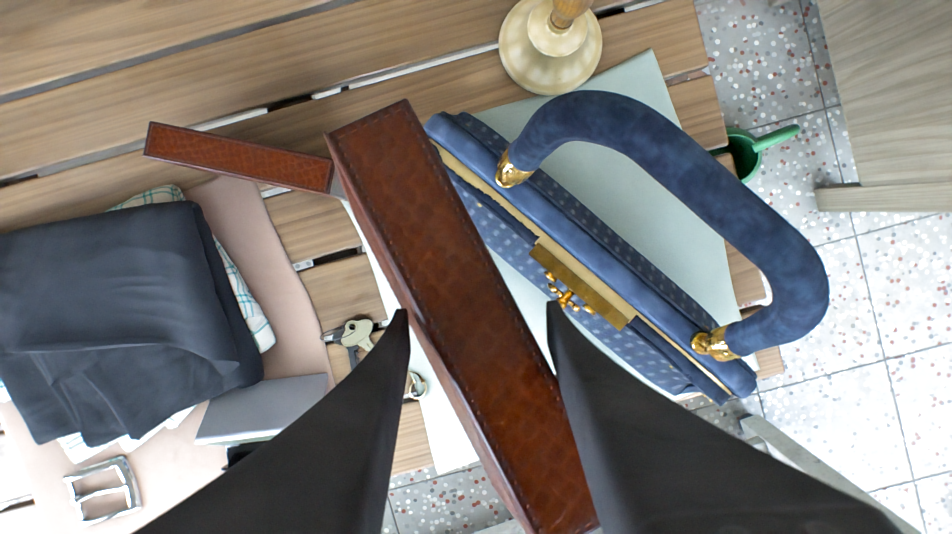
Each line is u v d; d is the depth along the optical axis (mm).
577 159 553
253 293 564
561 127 276
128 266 517
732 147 1278
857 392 1317
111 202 559
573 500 175
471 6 544
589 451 135
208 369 542
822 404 1320
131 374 548
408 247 180
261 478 113
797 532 93
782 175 1285
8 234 539
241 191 556
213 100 551
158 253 513
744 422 1283
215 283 535
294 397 545
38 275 517
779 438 1174
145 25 547
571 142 552
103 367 546
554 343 185
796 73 1270
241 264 562
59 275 515
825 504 98
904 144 990
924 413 1320
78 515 581
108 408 553
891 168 1035
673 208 556
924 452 1326
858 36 1026
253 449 572
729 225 261
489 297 181
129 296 528
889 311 1304
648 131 256
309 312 564
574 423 154
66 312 527
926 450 1325
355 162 182
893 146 1016
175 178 557
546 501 175
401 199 182
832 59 1109
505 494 203
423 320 178
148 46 548
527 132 297
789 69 1270
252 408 539
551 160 553
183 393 544
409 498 1340
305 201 558
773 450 1158
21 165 556
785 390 1318
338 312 565
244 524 101
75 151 555
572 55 503
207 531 100
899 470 1329
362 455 120
